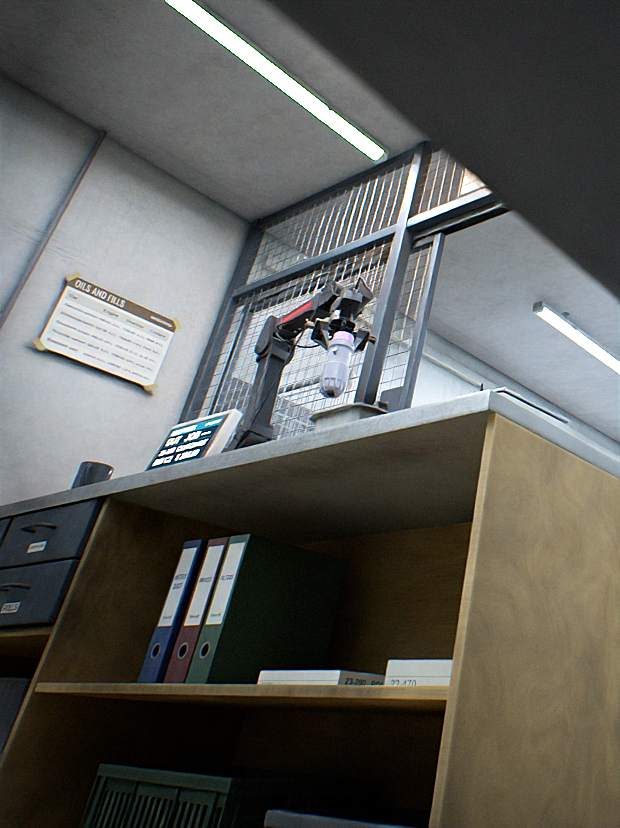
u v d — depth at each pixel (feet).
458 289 13.204
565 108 0.722
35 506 6.683
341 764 5.833
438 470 5.159
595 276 0.975
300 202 11.147
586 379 16.139
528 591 4.066
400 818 4.798
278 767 6.161
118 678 5.913
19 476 8.433
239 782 4.409
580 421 18.143
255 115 9.729
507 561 3.987
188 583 5.756
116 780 5.076
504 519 4.049
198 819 4.430
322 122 9.779
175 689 4.609
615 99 0.709
